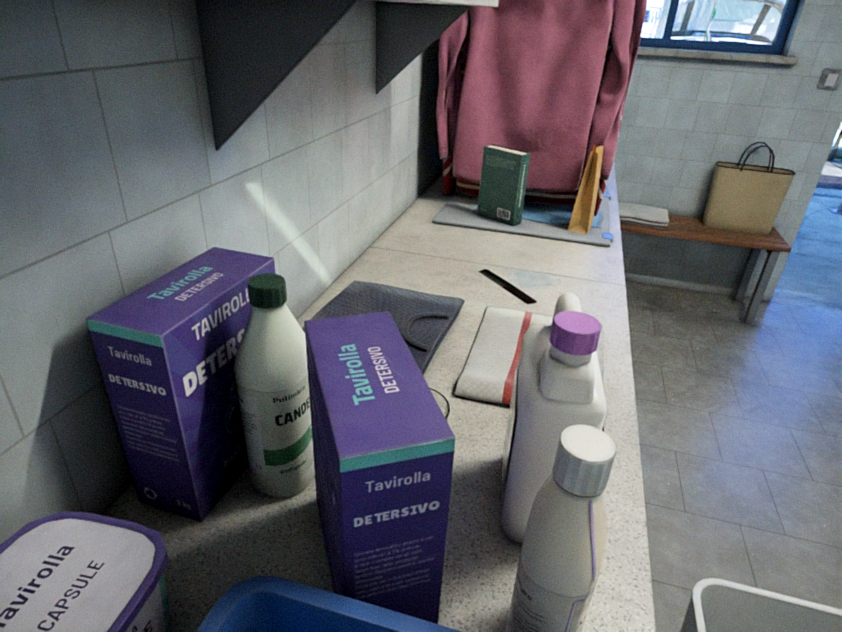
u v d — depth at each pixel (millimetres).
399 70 1184
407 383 454
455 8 1101
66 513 502
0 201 455
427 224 1502
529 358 571
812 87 2710
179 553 586
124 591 441
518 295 1149
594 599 561
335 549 481
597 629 533
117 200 572
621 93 1396
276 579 422
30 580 445
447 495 427
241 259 655
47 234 501
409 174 1577
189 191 678
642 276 3370
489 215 1534
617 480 706
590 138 1457
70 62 494
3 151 450
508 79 1458
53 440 546
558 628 423
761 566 1657
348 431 400
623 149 3071
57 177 501
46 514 554
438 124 1538
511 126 1509
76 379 561
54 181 499
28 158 472
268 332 565
